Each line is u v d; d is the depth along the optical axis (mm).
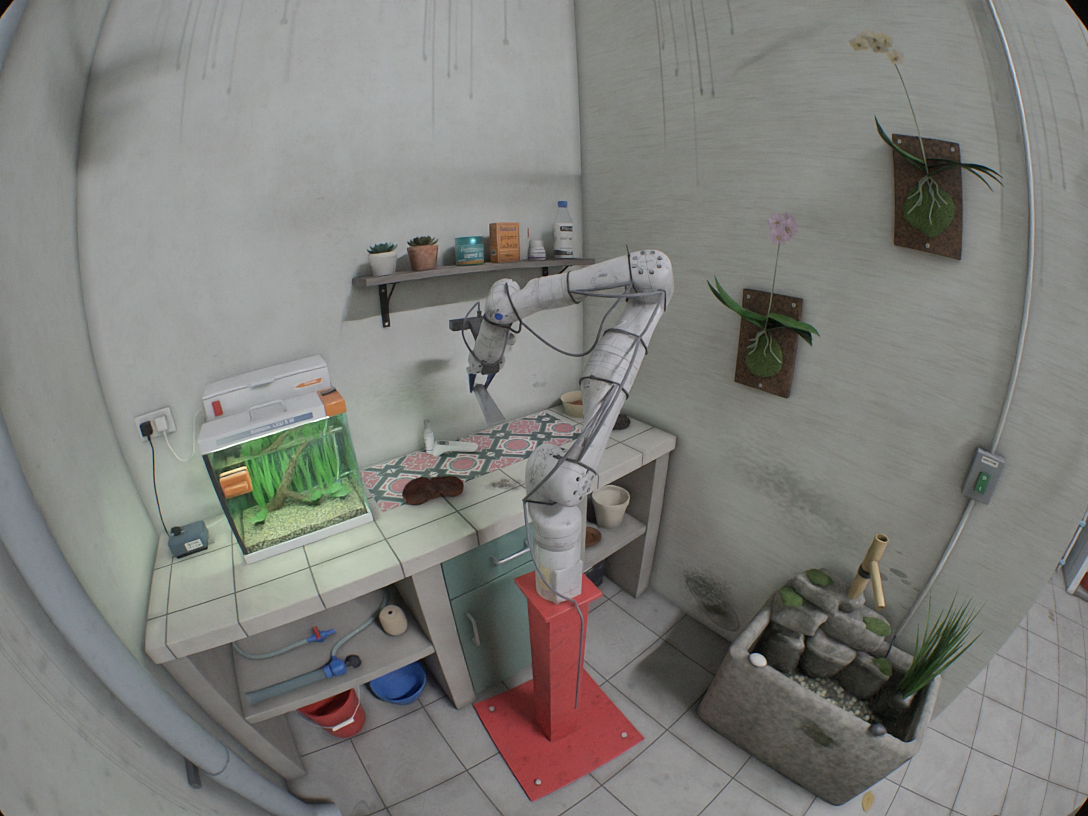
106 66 337
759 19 666
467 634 1096
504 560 1041
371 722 1101
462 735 1093
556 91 1223
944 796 430
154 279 702
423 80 951
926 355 682
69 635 243
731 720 972
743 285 1060
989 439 566
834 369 903
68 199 416
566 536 730
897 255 678
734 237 1033
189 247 741
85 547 430
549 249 1441
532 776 946
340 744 994
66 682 209
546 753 1025
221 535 882
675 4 823
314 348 1055
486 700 1221
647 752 1007
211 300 827
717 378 1221
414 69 919
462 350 1358
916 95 461
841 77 593
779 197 881
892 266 698
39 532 233
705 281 1158
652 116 1087
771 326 998
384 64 861
